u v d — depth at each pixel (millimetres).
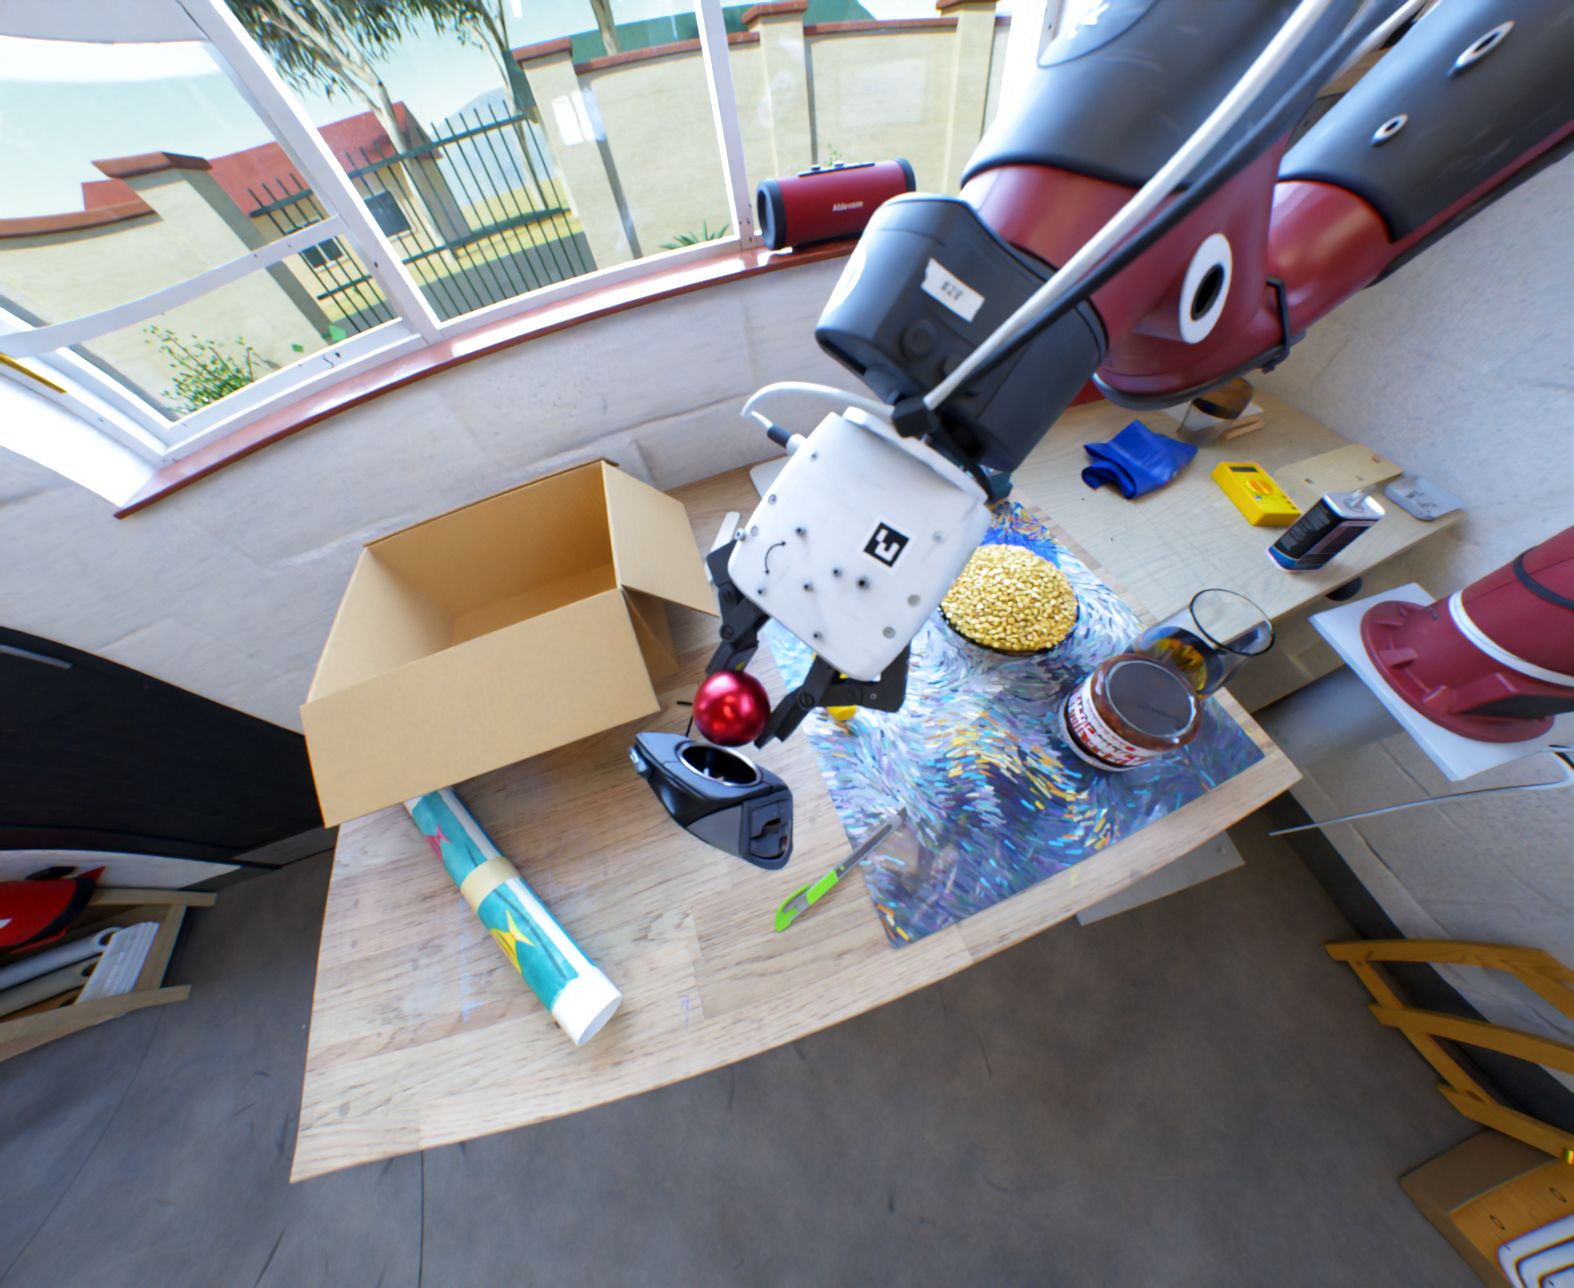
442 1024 299
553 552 522
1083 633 423
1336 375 611
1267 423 664
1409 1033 686
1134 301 122
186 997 1046
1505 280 427
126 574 446
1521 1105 644
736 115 398
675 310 476
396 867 375
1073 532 567
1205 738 348
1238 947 868
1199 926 909
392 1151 251
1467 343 461
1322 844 879
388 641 420
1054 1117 764
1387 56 133
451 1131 258
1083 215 106
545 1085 272
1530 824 535
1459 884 628
